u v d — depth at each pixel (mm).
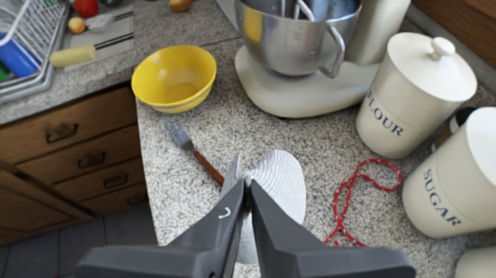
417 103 281
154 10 669
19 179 686
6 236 947
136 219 1224
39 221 948
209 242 70
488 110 243
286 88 436
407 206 336
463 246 310
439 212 271
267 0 443
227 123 440
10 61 454
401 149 363
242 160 400
